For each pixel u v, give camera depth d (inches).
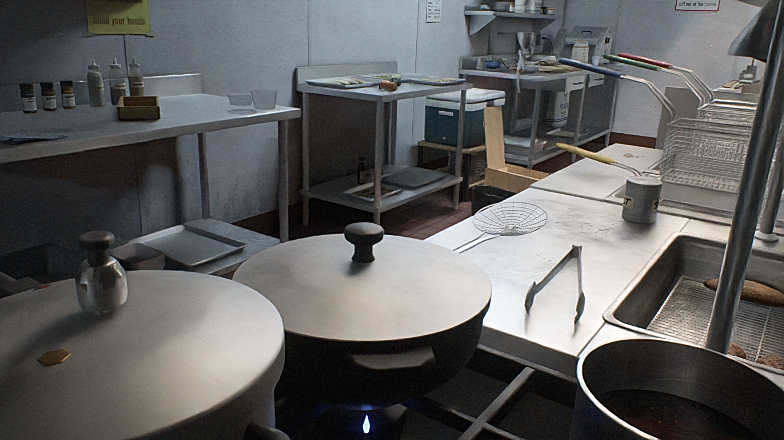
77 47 103.21
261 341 16.57
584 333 34.36
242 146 137.49
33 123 87.57
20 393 13.46
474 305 24.07
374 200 142.19
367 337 21.40
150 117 93.37
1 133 80.18
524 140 216.52
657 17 255.10
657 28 256.05
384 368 20.39
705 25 245.81
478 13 201.80
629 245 48.33
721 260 49.90
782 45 24.56
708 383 23.05
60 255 97.60
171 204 125.14
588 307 37.52
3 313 16.41
